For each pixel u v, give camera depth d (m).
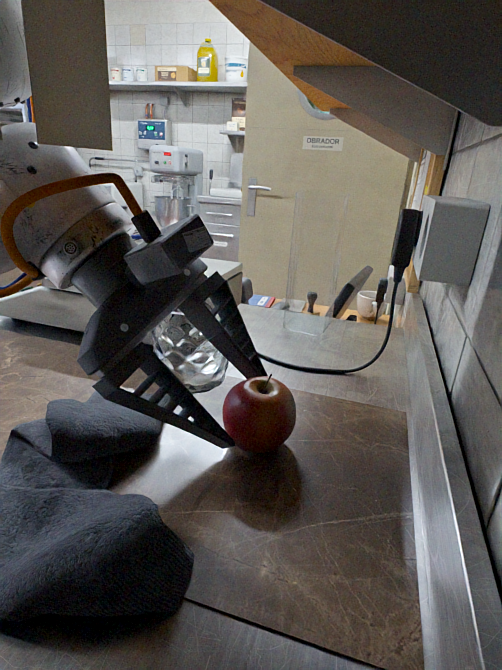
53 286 0.530
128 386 0.438
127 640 0.207
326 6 0.277
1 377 0.438
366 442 0.372
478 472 0.246
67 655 0.199
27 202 0.240
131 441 0.323
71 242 0.281
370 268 0.905
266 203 2.244
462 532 0.208
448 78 0.271
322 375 0.493
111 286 0.299
